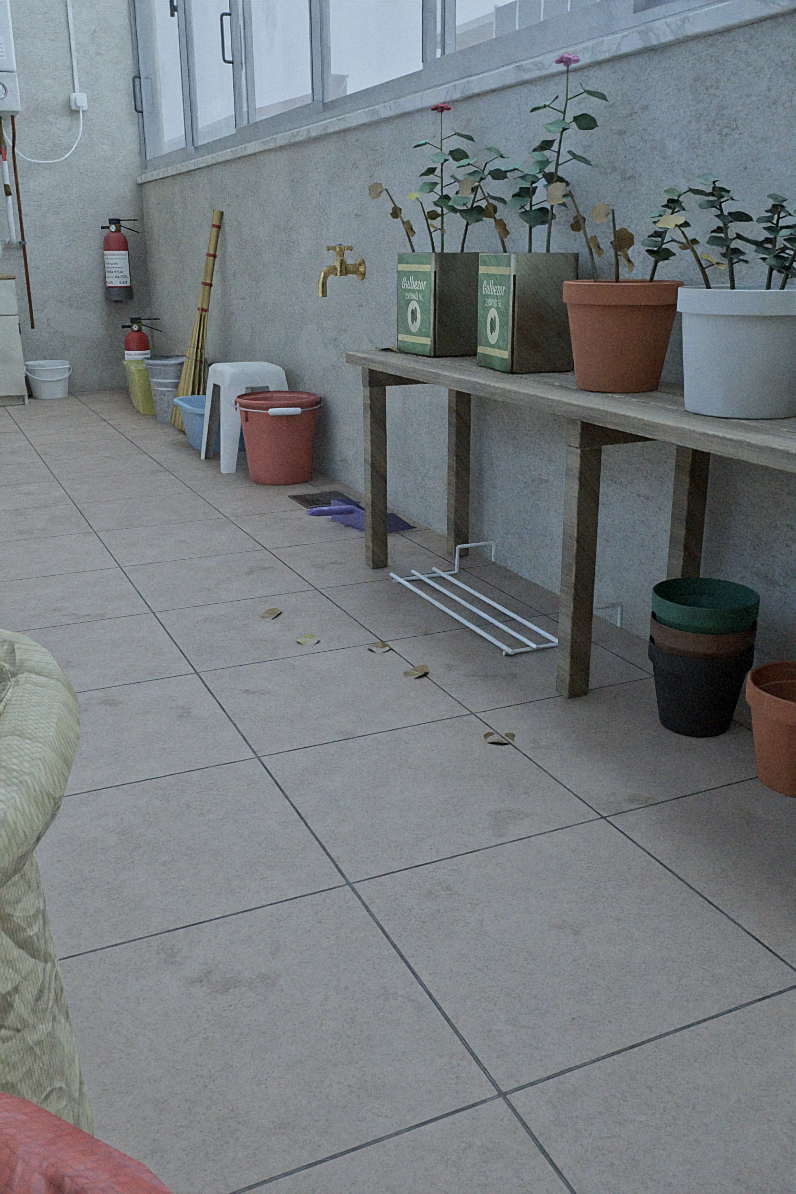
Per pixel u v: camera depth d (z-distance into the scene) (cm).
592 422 142.7
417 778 136.8
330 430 311.1
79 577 221.4
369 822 126.4
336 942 104.6
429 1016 94.5
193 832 124.5
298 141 299.4
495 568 225.9
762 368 127.6
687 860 118.2
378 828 125.1
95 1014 95.0
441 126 207.5
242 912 109.5
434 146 207.8
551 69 183.4
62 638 186.8
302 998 96.9
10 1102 26.6
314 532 255.3
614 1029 92.8
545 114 190.4
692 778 136.4
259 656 178.0
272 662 175.4
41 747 46.6
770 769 132.2
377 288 267.1
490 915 108.7
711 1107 84.4
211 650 180.8
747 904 110.3
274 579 219.3
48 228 482.5
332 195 285.7
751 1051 90.2
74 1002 96.5
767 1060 89.2
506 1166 79.1
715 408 131.6
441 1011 95.1
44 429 403.4
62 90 469.1
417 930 106.4
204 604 204.2
